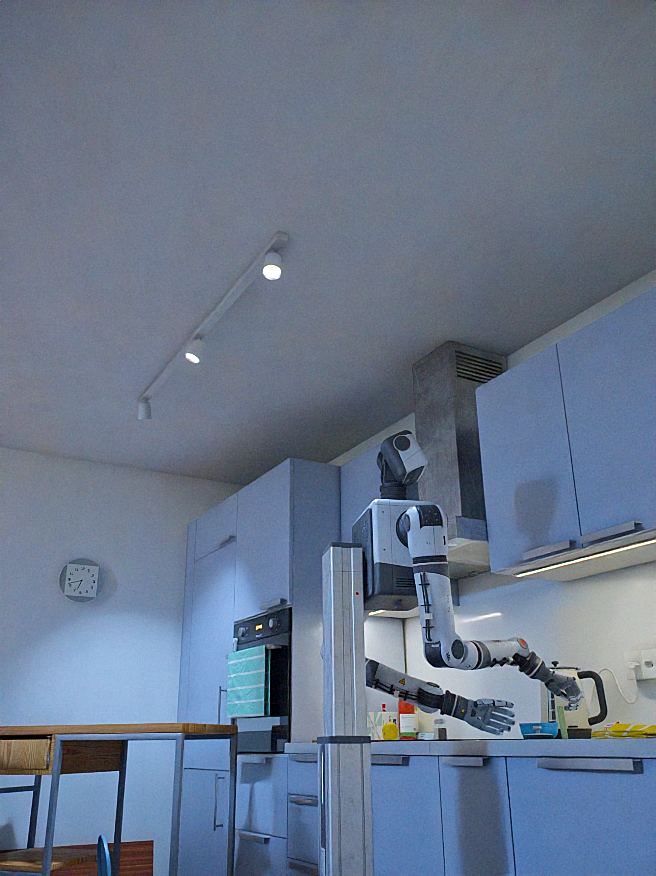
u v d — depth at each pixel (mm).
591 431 2424
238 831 3391
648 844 1720
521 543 2607
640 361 2305
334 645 2083
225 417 3979
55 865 3080
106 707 4186
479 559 3045
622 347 2373
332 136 2145
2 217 2462
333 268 2740
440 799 2340
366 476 3545
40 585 4218
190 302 2943
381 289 2870
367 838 1917
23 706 3990
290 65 1920
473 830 2195
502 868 2078
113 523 4524
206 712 3998
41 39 1843
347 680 2059
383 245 2616
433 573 2014
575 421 2489
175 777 2954
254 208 2430
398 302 2955
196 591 4421
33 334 3162
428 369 3320
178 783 2942
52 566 4280
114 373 3499
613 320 2423
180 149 2187
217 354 3337
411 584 2103
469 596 3323
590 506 2376
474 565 3147
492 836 2129
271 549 3657
